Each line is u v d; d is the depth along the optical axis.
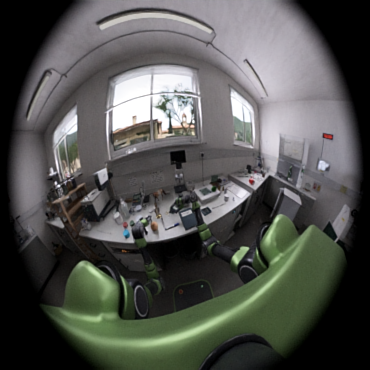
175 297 0.357
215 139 1.251
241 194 0.867
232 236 1.181
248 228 1.175
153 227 0.541
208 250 0.360
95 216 0.406
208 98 1.002
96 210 0.440
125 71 0.401
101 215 0.482
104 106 0.479
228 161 1.484
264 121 1.395
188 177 1.273
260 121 1.567
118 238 0.405
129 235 0.465
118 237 0.413
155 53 0.453
